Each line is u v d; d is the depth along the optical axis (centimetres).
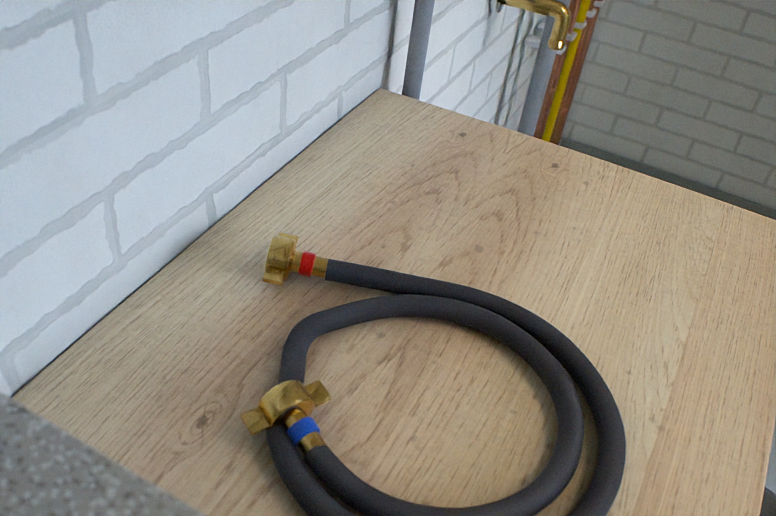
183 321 53.4
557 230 63.4
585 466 45.7
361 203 64.9
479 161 70.9
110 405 47.6
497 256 60.4
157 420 46.9
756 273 60.6
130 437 45.9
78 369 49.7
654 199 67.8
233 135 59.1
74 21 39.7
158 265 57.3
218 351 51.4
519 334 51.6
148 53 46.2
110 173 47.8
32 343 47.8
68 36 39.8
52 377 49.0
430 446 46.4
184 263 58.0
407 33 82.2
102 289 52.2
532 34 135.7
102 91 44.0
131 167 49.5
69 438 28.7
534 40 129.7
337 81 71.7
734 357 53.2
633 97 198.6
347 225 62.5
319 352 51.8
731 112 187.0
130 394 48.3
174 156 53.3
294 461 43.2
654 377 51.5
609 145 210.7
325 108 71.8
